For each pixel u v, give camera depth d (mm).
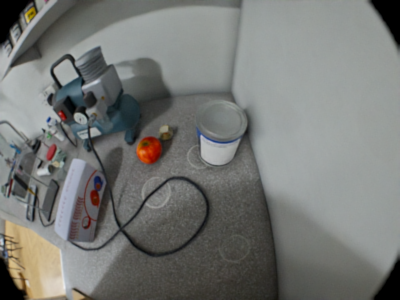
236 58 372
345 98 76
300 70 137
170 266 228
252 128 352
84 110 217
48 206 257
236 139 249
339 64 70
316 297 72
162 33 293
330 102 100
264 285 192
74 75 308
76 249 217
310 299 81
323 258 95
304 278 117
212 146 265
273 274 203
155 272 219
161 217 284
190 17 263
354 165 74
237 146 285
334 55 71
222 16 263
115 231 261
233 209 289
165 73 414
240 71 365
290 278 154
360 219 56
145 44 312
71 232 175
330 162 111
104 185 316
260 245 243
